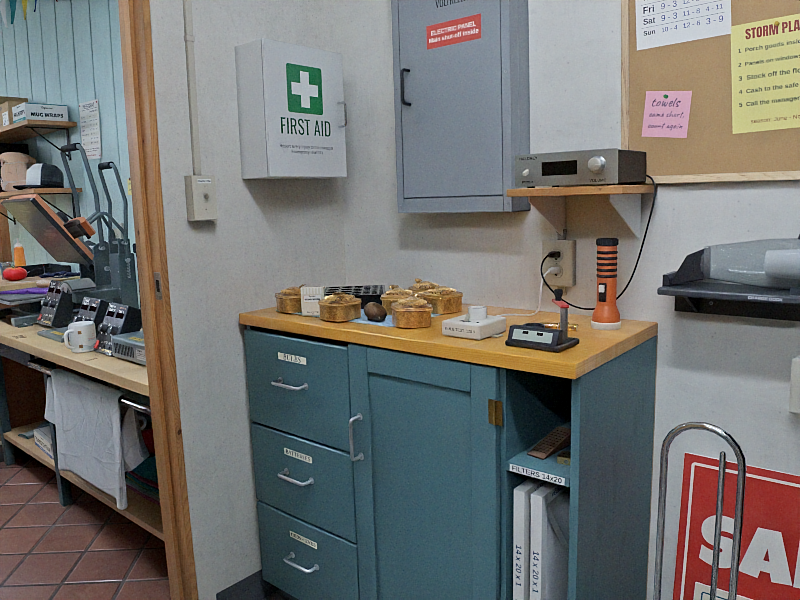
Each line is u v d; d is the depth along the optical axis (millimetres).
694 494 1457
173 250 1635
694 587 1463
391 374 1435
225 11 1700
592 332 1389
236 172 1766
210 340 1739
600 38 1477
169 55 1586
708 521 1438
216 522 1790
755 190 1309
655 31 1383
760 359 1343
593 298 1574
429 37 1669
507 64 1534
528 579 1331
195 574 1746
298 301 1733
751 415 1368
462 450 1339
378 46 1909
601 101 1496
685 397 1457
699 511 1451
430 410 1382
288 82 1721
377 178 1979
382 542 1533
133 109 1583
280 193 1889
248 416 1854
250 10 1761
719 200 1357
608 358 1255
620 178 1313
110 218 2510
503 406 1277
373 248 2027
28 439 2884
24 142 3763
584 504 1217
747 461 1385
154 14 1546
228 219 1757
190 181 1625
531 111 1616
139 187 1609
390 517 1504
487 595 1338
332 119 1855
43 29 3412
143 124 1582
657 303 1473
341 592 1652
